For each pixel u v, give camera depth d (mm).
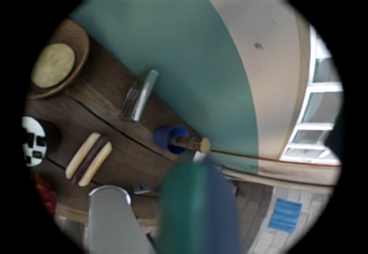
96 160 161
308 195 543
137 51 176
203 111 293
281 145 238
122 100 234
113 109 218
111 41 159
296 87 95
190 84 218
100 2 63
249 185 1264
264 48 84
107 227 83
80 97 154
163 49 156
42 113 86
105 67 189
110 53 191
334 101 318
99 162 164
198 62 157
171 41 135
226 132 342
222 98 212
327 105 382
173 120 362
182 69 187
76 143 150
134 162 259
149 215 276
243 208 1088
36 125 53
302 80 82
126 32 132
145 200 273
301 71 74
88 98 169
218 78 170
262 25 61
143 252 65
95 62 167
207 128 382
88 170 145
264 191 1048
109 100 209
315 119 465
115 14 93
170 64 185
